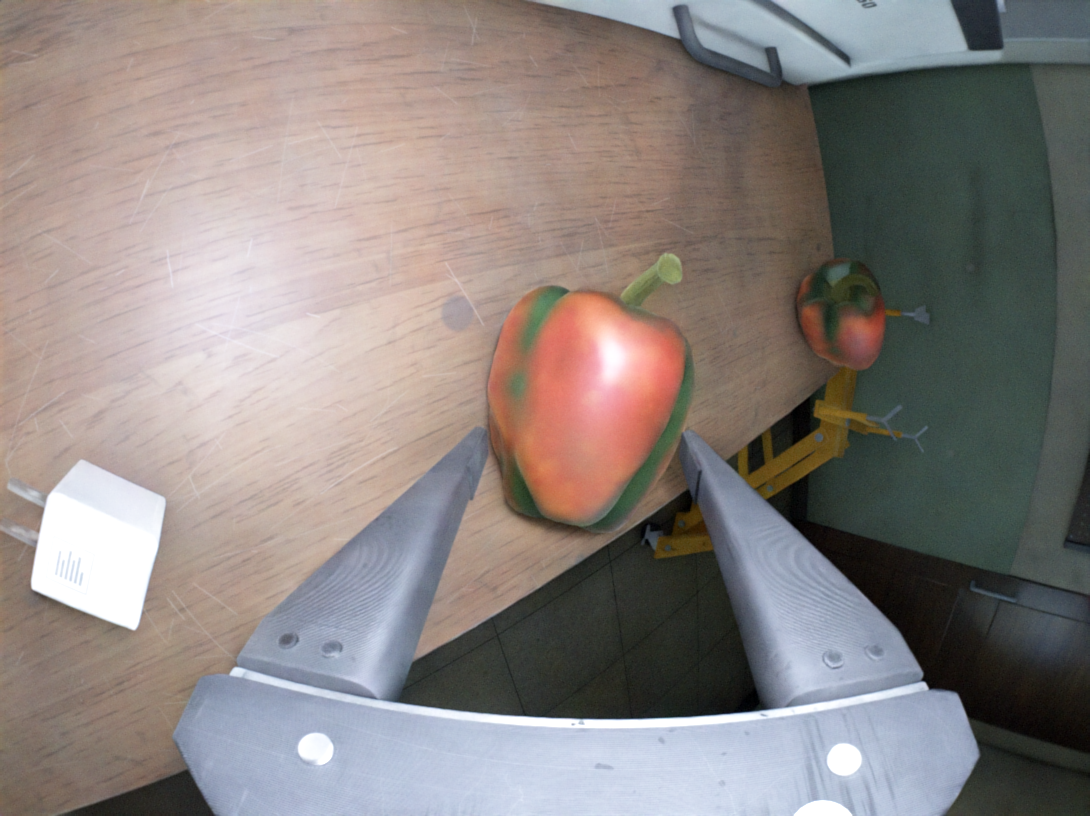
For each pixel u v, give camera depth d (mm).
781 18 199
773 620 90
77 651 109
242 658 79
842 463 1902
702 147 270
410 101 162
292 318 152
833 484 1965
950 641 1605
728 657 2057
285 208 144
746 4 181
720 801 52
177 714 133
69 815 253
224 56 117
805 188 363
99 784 107
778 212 335
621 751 62
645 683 1653
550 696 1349
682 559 1646
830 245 405
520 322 171
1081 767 935
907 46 215
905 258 1427
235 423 144
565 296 162
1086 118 686
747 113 299
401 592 101
